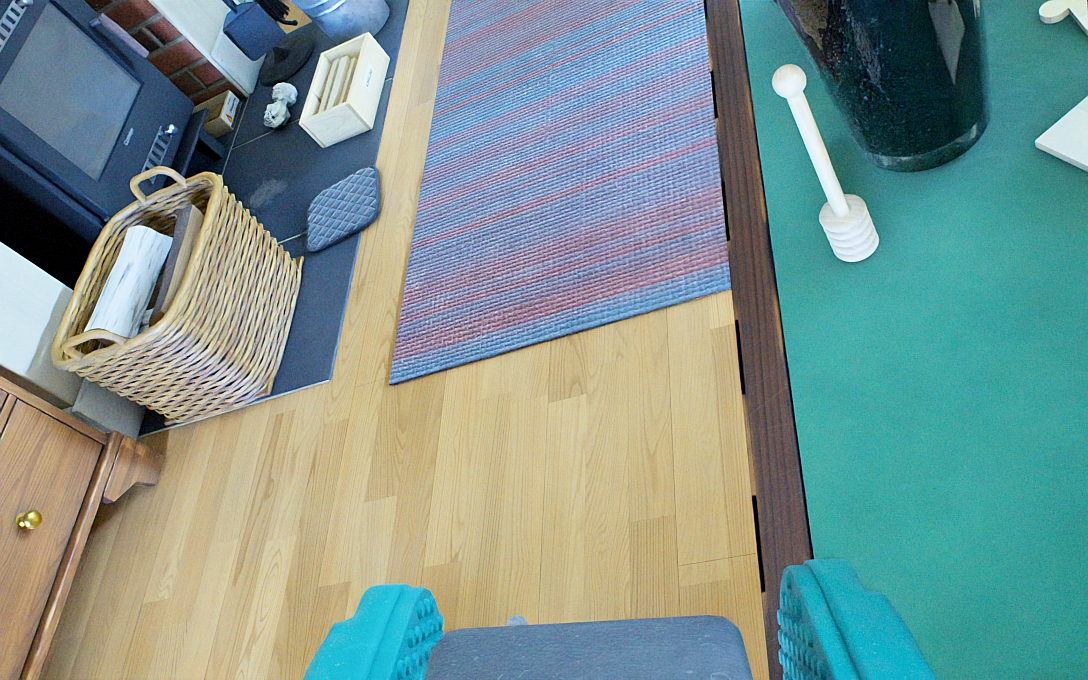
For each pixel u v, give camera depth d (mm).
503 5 2157
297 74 2484
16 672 1499
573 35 1951
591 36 1917
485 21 2157
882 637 136
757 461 396
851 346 405
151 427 1923
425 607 165
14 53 1902
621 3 1929
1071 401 348
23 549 1562
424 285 1741
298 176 2188
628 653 91
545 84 1904
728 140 509
